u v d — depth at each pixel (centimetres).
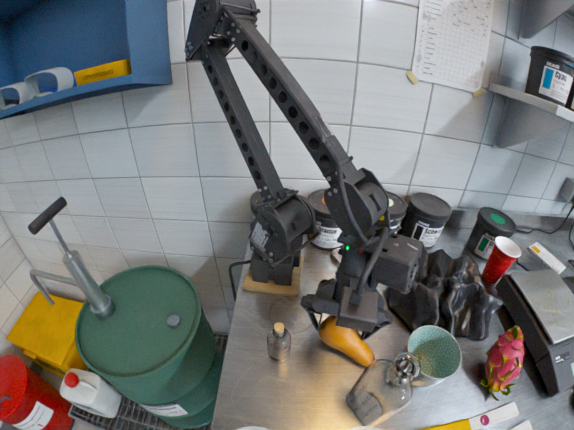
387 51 48.8
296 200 47.0
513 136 50.9
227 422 31.6
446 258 56.3
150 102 57.2
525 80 46.6
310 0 43.5
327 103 57.1
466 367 37.1
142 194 73.4
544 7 29.4
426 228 61.4
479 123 56.0
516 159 60.4
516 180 64.5
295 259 52.5
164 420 76.4
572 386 25.8
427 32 44.7
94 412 70.5
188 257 88.2
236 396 35.3
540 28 33.1
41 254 95.5
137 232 82.6
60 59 47.4
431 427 28.5
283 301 52.0
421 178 67.0
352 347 39.1
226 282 94.9
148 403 54.8
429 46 46.6
